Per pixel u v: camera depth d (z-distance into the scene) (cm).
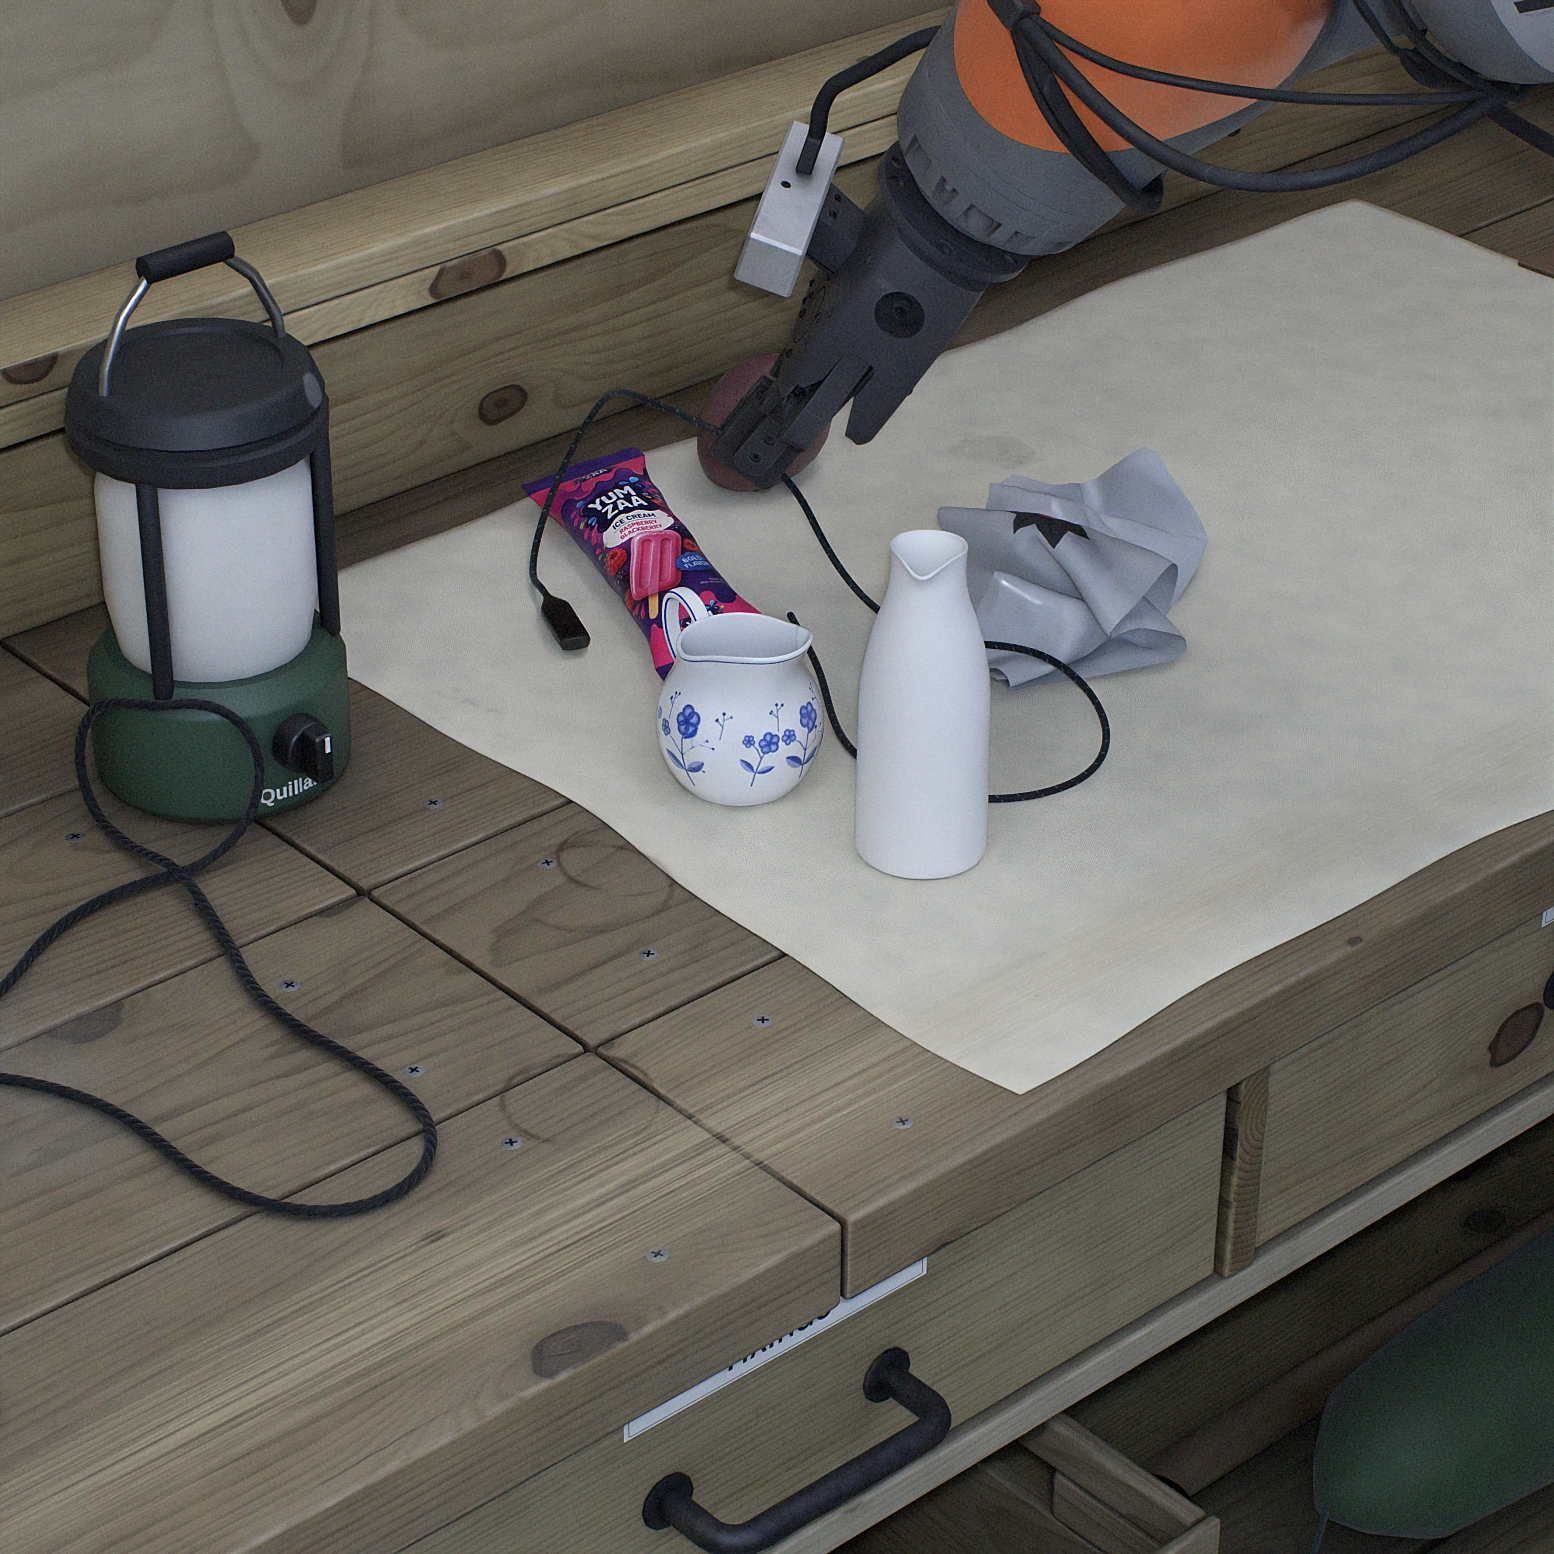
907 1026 150.1
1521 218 218.1
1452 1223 251.1
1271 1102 162.5
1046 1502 207.7
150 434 153.7
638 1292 136.3
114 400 154.5
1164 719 170.3
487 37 182.0
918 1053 148.8
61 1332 134.3
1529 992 173.2
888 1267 142.7
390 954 154.5
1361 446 193.4
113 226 172.1
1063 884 158.9
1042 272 211.5
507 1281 136.8
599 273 191.5
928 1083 147.1
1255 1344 240.6
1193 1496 228.8
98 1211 140.2
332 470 185.0
